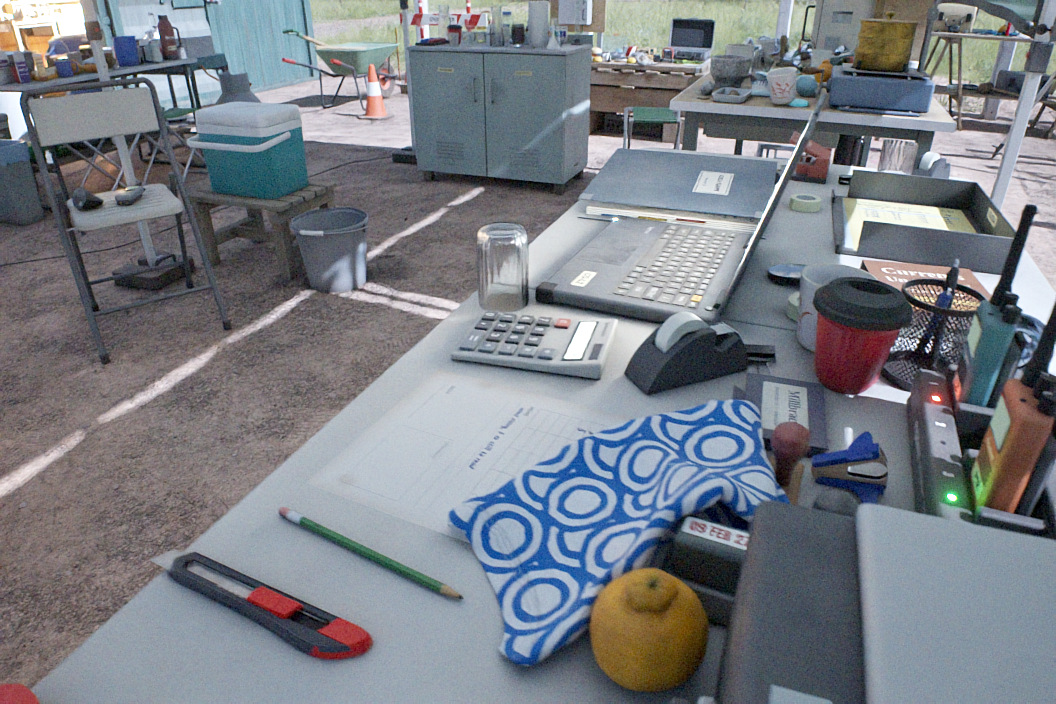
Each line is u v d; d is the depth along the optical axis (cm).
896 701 23.7
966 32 548.1
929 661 25.1
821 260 101.9
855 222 115.9
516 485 54.5
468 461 59.7
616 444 57.7
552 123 370.3
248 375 216.3
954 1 240.0
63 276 290.1
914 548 30.2
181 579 47.1
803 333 76.4
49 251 317.9
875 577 28.8
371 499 55.5
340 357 226.3
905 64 181.7
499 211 364.7
